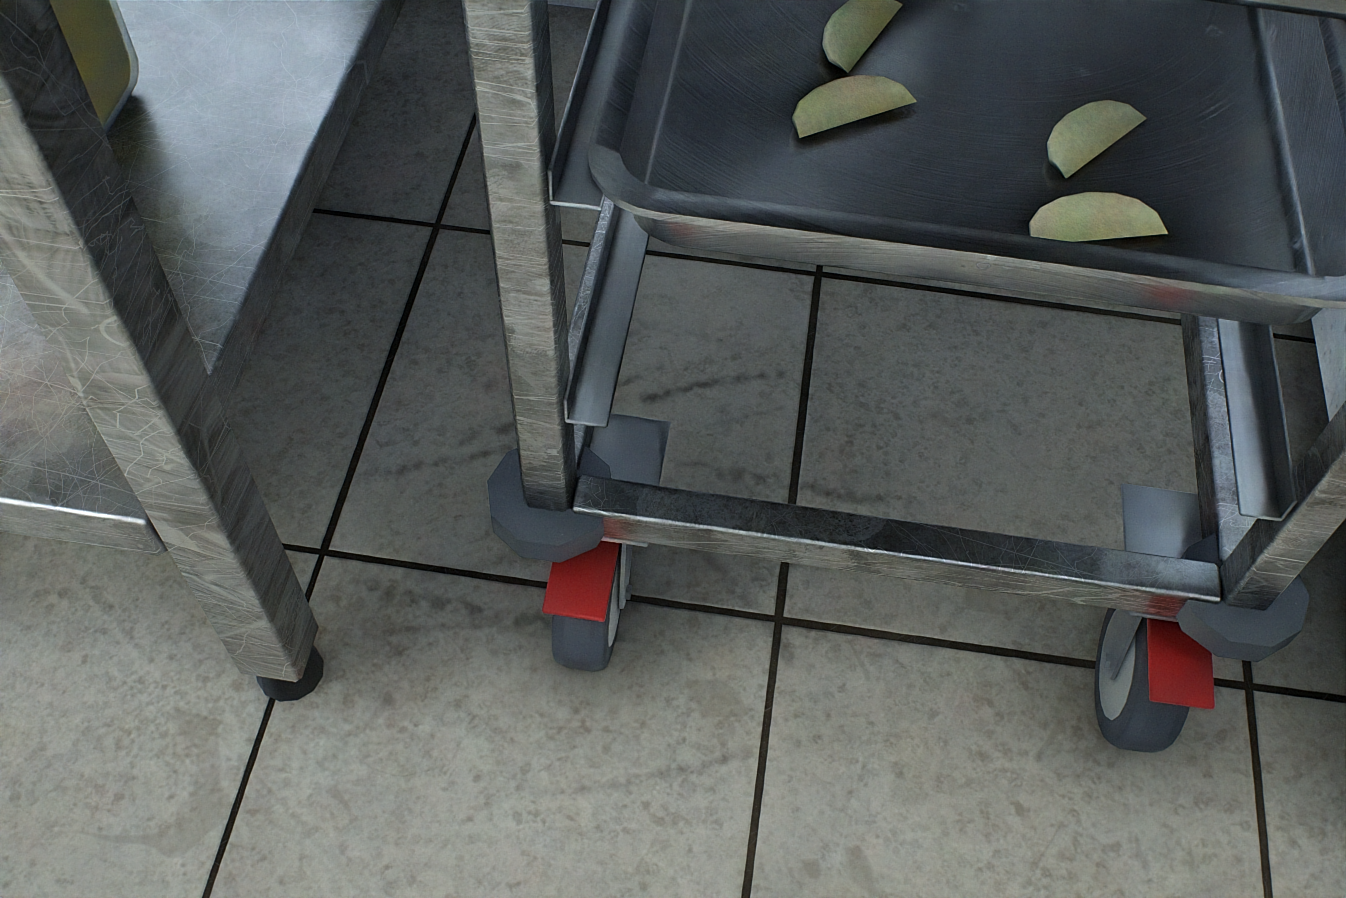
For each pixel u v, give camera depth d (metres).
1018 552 0.675
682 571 0.842
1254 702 0.797
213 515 0.604
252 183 0.753
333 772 0.760
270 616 0.692
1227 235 0.552
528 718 0.782
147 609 0.817
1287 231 0.554
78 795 0.747
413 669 0.798
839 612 0.827
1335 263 0.520
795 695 0.794
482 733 0.776
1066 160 0.569
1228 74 0.613
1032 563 0.671
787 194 0.559
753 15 0.628
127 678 0.790
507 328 0.566
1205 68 0.615
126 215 0.479
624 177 0.508
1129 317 0.973
